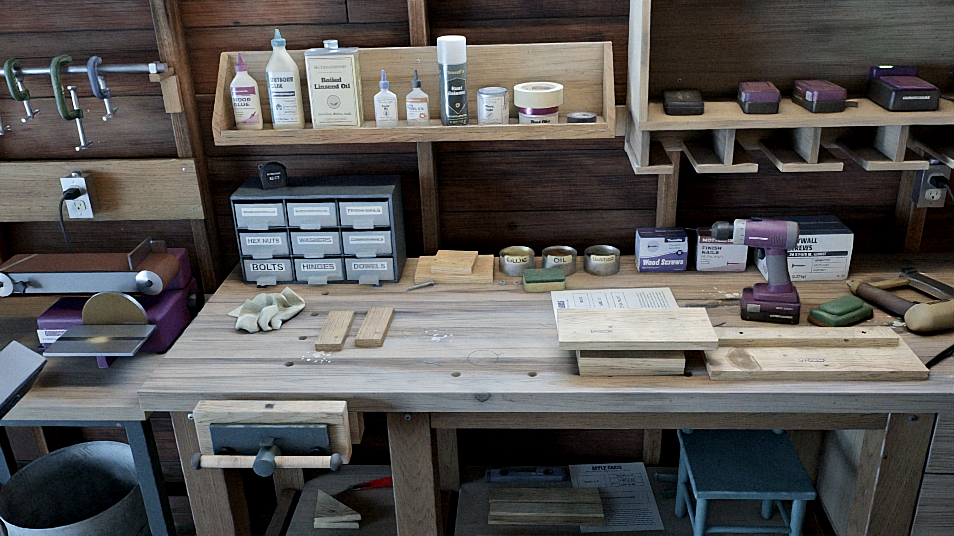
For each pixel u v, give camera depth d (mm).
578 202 2186
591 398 1564
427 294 1968
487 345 1735
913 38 1868
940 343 1677
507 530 2163
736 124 1748
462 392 1575
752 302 1773
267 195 1961
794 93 1851
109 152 2201
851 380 1564
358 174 2187
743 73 1920
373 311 1855
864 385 1547
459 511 2237
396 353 1718
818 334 1652
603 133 1863
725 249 2003
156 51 2085
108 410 1760
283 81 1899
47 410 1768
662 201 2081
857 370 1560
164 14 1957
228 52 1973
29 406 1768
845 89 1755
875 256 2077
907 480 1660
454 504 2366
